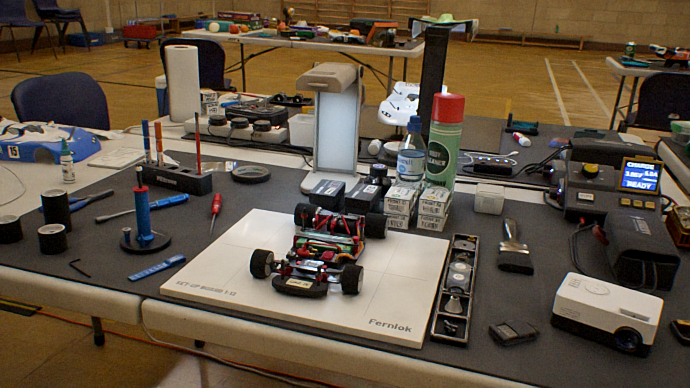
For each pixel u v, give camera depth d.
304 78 1.028
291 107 2.034
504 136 1.787
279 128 1.614
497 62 9.119
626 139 1.836
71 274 0.874
